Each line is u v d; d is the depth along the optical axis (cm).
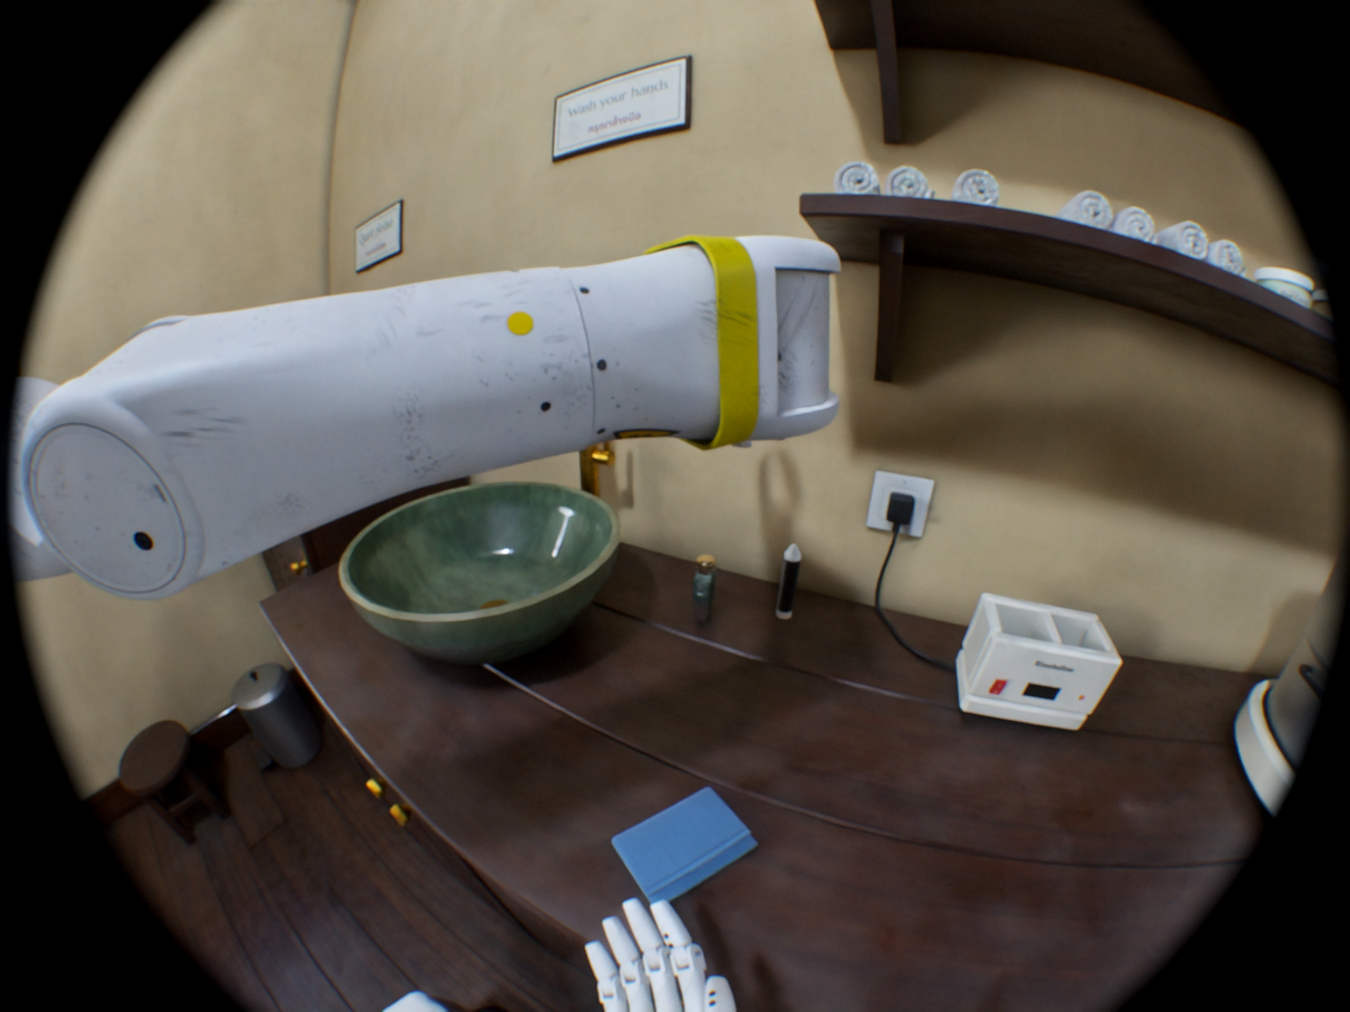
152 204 48.3
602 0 47.1
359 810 88.4
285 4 49.4
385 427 11.8
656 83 50.0
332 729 113.1
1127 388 36.7
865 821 29.7
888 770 34.5
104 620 53.5
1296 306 10.9
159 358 6.9
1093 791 25.8
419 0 60.6
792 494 64.0
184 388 7.3
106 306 45.7
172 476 7.7
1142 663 39.8
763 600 62.8
